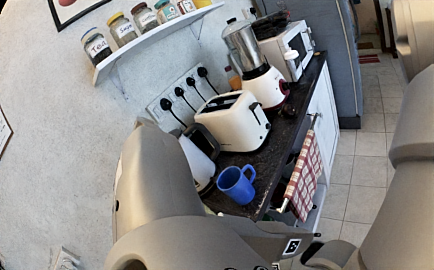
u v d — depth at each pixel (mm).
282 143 633
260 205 485
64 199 305
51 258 181
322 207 1255
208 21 832
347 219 1107
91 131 417
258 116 631
